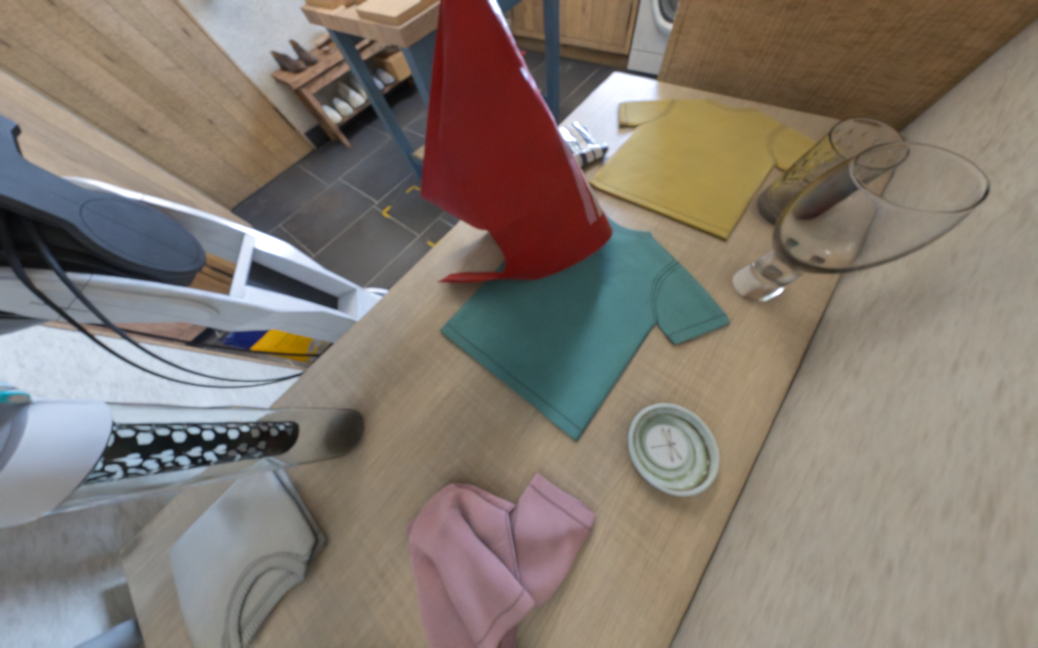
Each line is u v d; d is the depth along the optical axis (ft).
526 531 0.719
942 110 1.116
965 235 0.675
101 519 1.094
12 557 0.888
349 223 5.484
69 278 0.755
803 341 0.924
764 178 1.220
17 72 3.760
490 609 0.643
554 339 1.036
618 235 1.201
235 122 5.560
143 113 4.688
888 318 0.723
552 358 1.006
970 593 0.353
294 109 6.139
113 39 4.147
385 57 6.461
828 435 0.667
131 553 0.940
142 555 0.932
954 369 0.521
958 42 1.065
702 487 0.734
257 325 1.218
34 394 1.295
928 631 0.363
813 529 0.565
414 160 5.173
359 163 6.323
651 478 0.763
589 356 0.990
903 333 0.659
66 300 0.781
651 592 0.717
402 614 0.770
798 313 0.965
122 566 1.027
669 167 1.326
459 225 1.381
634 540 0.767
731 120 1.403
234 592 0.801
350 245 5.212
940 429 0.483
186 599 0.804
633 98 1.622
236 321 1.117
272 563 0.825
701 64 1.583
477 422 0.962
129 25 4.183
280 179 6.505
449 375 1.051
